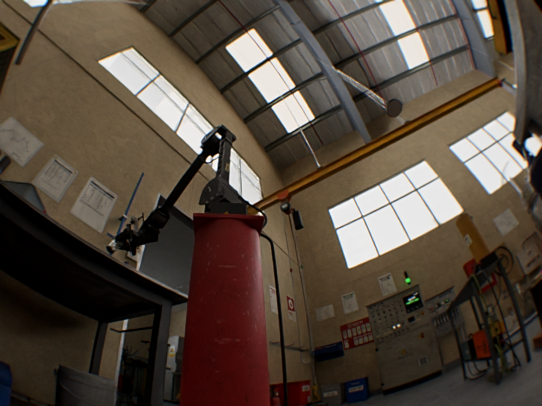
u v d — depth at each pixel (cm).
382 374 244.3
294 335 338.3
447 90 418.8
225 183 63.0
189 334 33.7
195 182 292.7
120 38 281.0
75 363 96.4
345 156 286.8
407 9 307.1
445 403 71.5
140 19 385.8
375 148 256.2
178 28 464.3
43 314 95.0
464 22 238.4
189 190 274.0
